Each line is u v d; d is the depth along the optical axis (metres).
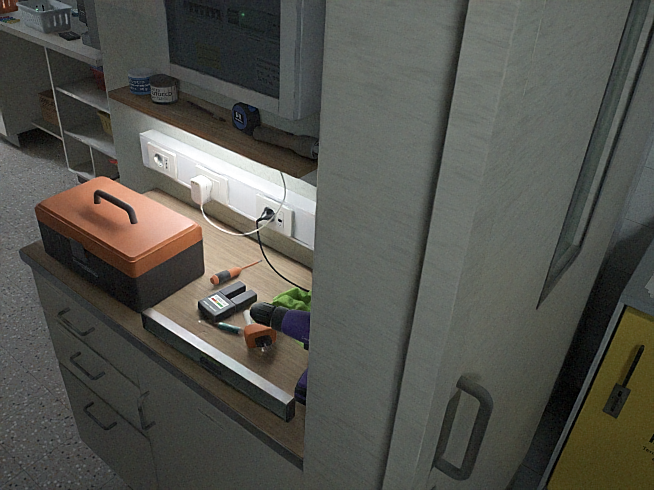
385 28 0.544
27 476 1.960
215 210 1.681
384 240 0.656
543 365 1.324
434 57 0.526
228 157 1.547
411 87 0.554
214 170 1.527
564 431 1.837
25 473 1.968
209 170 1.536
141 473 1.698
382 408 0.783
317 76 1.182
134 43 1.595
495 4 0.426
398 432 0.706
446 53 0.517
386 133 0.594
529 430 1.659
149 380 1.366
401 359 0.720
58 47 2.952
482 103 0.465
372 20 0.549
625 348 1.569
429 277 0.575
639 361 1.558
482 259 0.588
